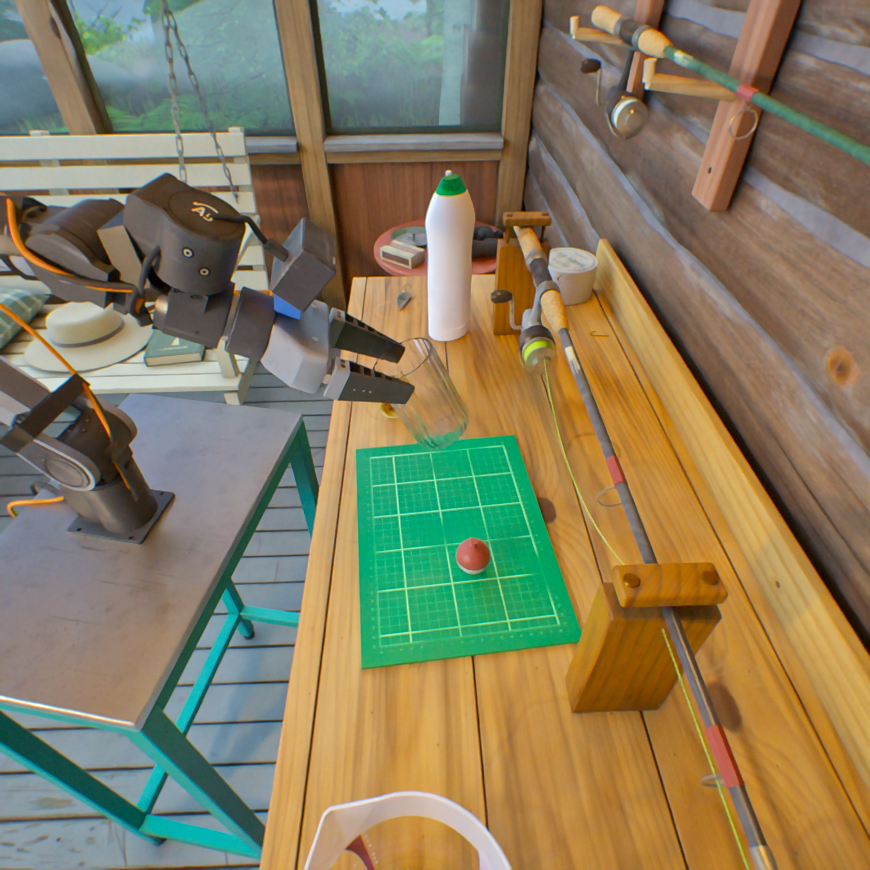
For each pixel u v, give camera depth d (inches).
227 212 16.07
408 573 23.54
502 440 29.57
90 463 22.61
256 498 28.05
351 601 22.74
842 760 18.28
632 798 17.54
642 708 19.28
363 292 41.93
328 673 20.56
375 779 17.99
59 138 60.32
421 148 71.81
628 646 15.98
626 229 39.99
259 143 71.29
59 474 22.92
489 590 22.91
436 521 25.59
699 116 29.57
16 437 21.64
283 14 62.96
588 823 17.06
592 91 46.68
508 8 65.26
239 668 52.34
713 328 28.78
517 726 19.14
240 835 32.37
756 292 25.02
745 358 26.13
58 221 15.69
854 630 19.78
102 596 23.94
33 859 41.72
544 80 65.27
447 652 20.97
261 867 16.33
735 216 26.49
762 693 19.89
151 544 25.94
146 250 15.66
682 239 32.34
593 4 46.00
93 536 26.19
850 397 19.44
